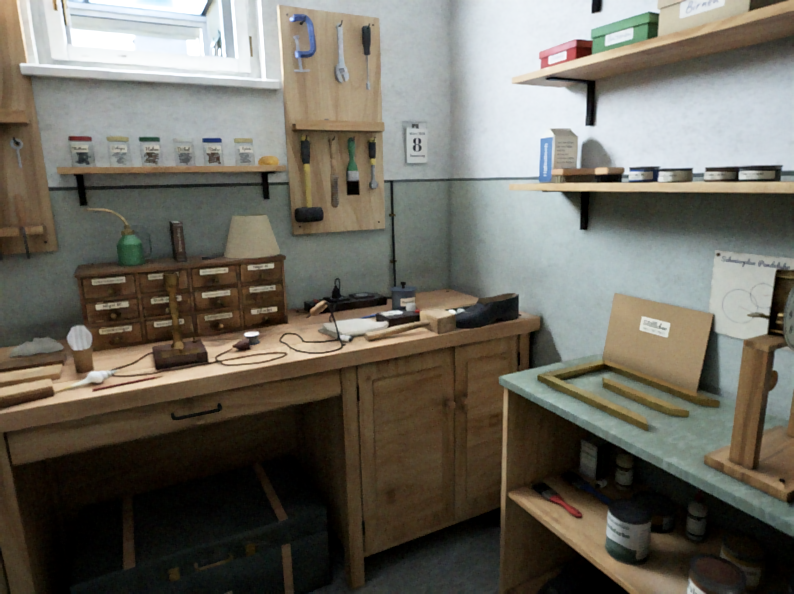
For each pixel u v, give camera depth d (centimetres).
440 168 232.4
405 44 214.5
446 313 176.7
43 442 128.3
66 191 170.3
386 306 213.7
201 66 185.9
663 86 140.3
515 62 189.6
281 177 201.3
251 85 186.7
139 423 137.7
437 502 189.3
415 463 181.6
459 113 223.6
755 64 119.9
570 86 168.4
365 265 224.1
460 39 216.9
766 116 119.2
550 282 186.8
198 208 189.6
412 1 212.5
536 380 148.4
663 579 122.4
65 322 176.9
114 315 162.2
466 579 183.0
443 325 173.9
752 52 120.2
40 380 132.1
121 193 177.6
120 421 135.5
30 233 161.1
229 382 143.7
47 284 172.6
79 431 131.5
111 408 131.2
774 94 117.2
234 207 195.2
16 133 160.3
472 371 185.7
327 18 196.5
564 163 161.6
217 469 206.6
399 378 172.2
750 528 133.4
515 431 155.2
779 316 97.1
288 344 164.7
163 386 135.9
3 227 160.3
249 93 190.5
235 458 209.1
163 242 186.3
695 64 132.1
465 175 225.1
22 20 157.6
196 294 174.3
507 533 161.6
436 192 233.5
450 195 236.9
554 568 174.8
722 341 134.2
